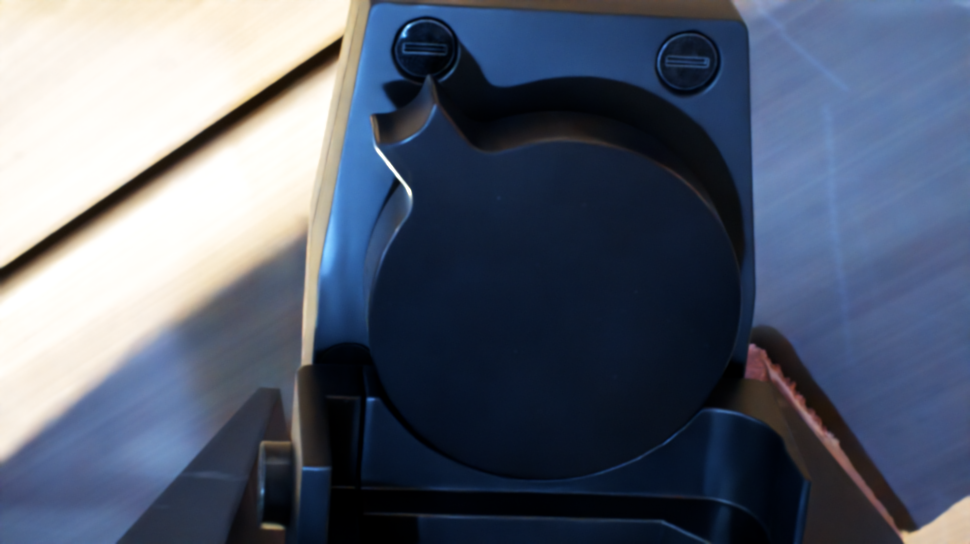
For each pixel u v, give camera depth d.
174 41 0.241
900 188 0.263
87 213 0.266
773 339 0.283
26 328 0.275
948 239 0.271
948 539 0.318
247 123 0.253
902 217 0.267
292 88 0.250
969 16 0.244
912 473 0.306
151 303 0.273
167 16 0.238
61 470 0.297
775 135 0.256
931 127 0.256
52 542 0.309
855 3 0.241
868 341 0.284
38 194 0.258
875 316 0.281
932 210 0.267
